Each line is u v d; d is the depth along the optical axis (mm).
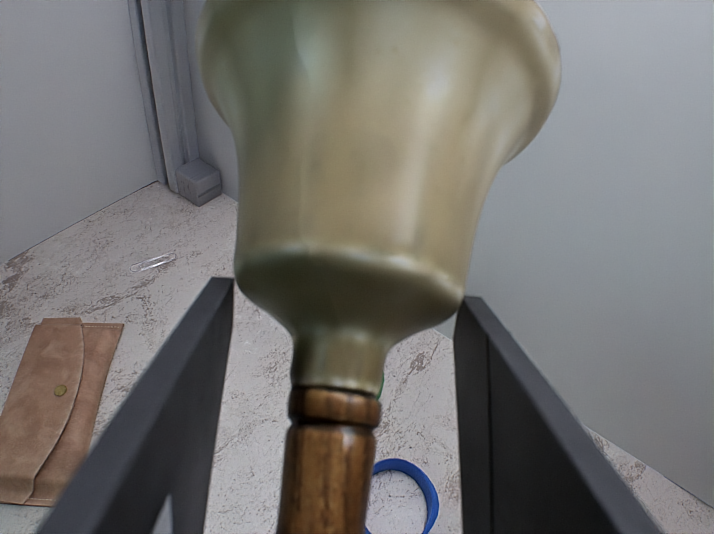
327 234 82
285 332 492
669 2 247
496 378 81
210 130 576
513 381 74
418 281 85
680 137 279
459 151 91
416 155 87
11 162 469
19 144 467
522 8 89
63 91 478
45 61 447
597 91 298
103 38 483
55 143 499
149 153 605
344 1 85
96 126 528
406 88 87
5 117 442
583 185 335
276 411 432
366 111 86
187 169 597
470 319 98
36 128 474
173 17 491
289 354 474
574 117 315
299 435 86
